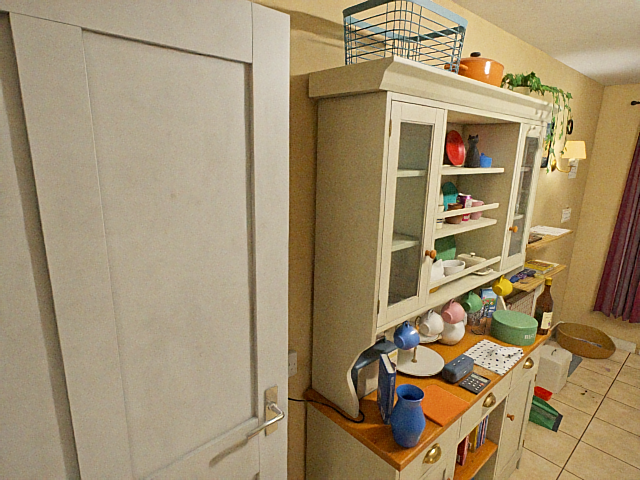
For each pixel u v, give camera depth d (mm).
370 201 1064
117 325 738
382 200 1043
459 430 1397
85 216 653
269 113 876
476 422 1505
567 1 1527
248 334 975
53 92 590
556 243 3240
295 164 1173
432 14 1488
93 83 636
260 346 993
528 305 2772
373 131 1021
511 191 1643
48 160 601
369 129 1030
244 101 840
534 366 1929
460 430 1402
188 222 801
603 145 3372
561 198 3089
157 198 746
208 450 937
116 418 758
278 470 1138
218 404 949
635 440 2361
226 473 994
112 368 734
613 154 3328
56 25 577
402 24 1381
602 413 2603
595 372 3097
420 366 1555
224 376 946
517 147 1598
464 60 1334
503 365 1569
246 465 1040
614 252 3359
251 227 918
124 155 690
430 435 1183
